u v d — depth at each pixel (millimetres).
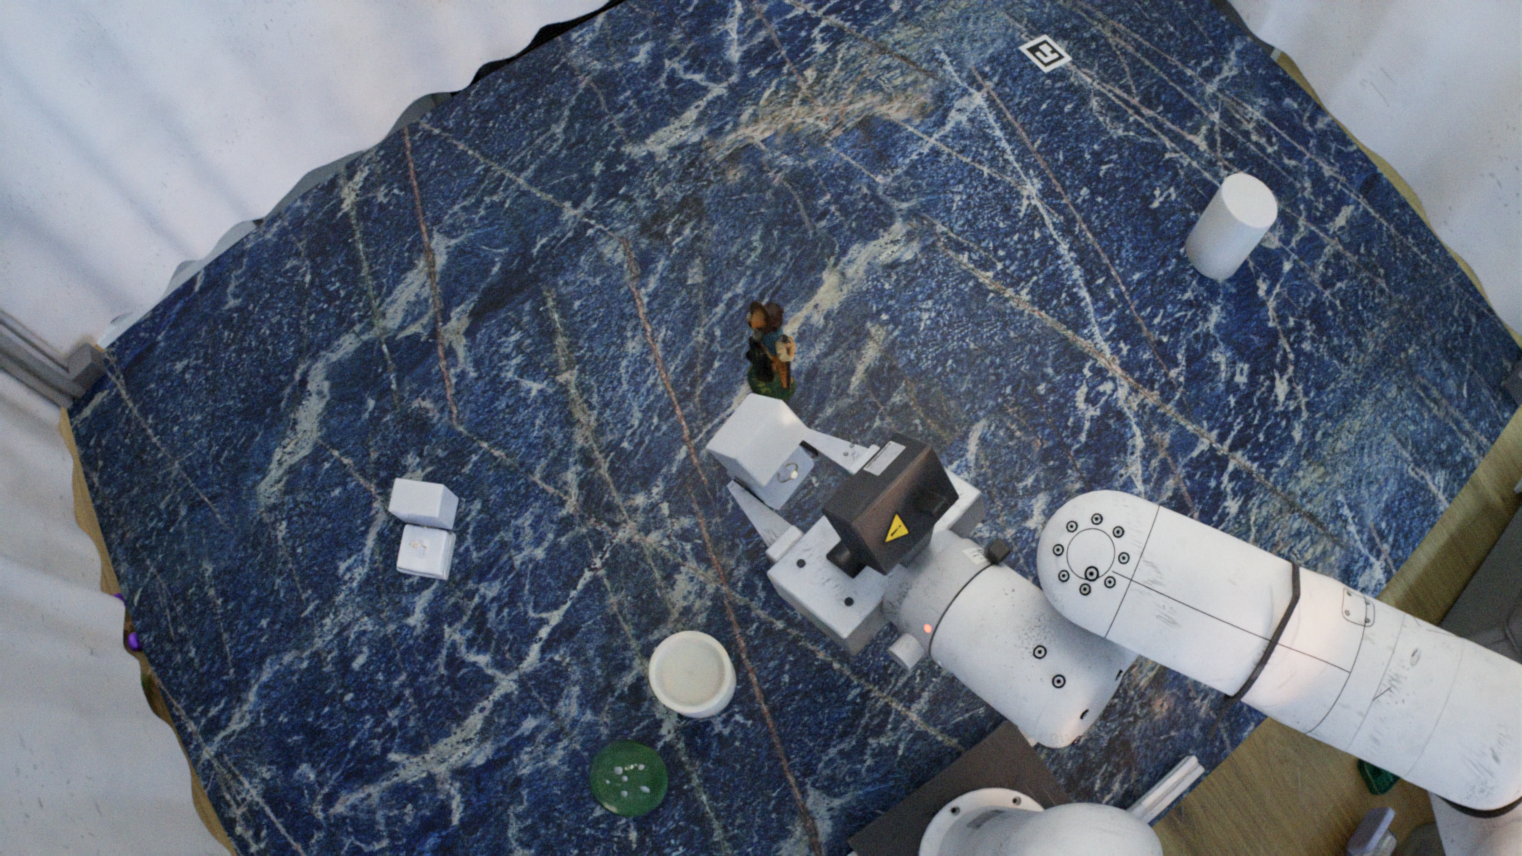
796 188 1006
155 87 764
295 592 874
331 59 898
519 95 1063
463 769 819
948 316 953
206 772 813
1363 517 873
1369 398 916
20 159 696
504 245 993
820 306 959
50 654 692
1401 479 885
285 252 1004
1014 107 1041
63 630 747
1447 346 936
